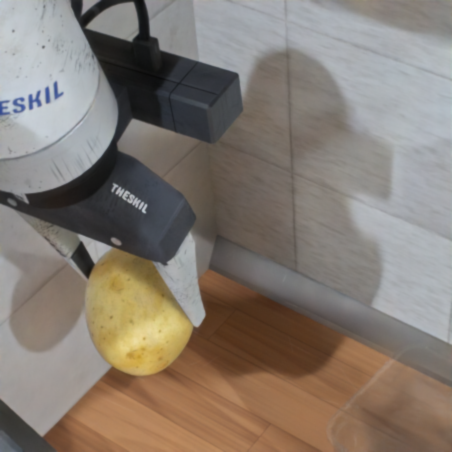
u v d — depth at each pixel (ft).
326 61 2.776
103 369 3.287
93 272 2.270
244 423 3.149
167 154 3.117
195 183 3.298
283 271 3.414
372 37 2.637
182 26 2.938
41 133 1.643
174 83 1.882
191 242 1.979
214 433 3.132
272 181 3.197
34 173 1.706
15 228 2.705
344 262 3.228
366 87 2.749
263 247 3.421
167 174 3.157
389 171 2.883
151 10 2.804
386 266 3.126
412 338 3.222
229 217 3.431
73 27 1.620
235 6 2.848
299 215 3.218
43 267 2.857
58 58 1.583
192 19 2.962
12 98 1.567
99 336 2.199
